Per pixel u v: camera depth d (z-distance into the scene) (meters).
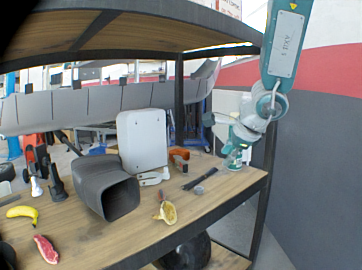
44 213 0.484
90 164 0.621
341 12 0.599
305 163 1.077
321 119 0.915
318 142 0.954
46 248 0.340
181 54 1.060
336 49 0.715
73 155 3.133
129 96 0.991
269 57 0.309
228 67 2.396
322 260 0.868
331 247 0.816
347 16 0.575
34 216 0.431
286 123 1.257
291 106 1.180
